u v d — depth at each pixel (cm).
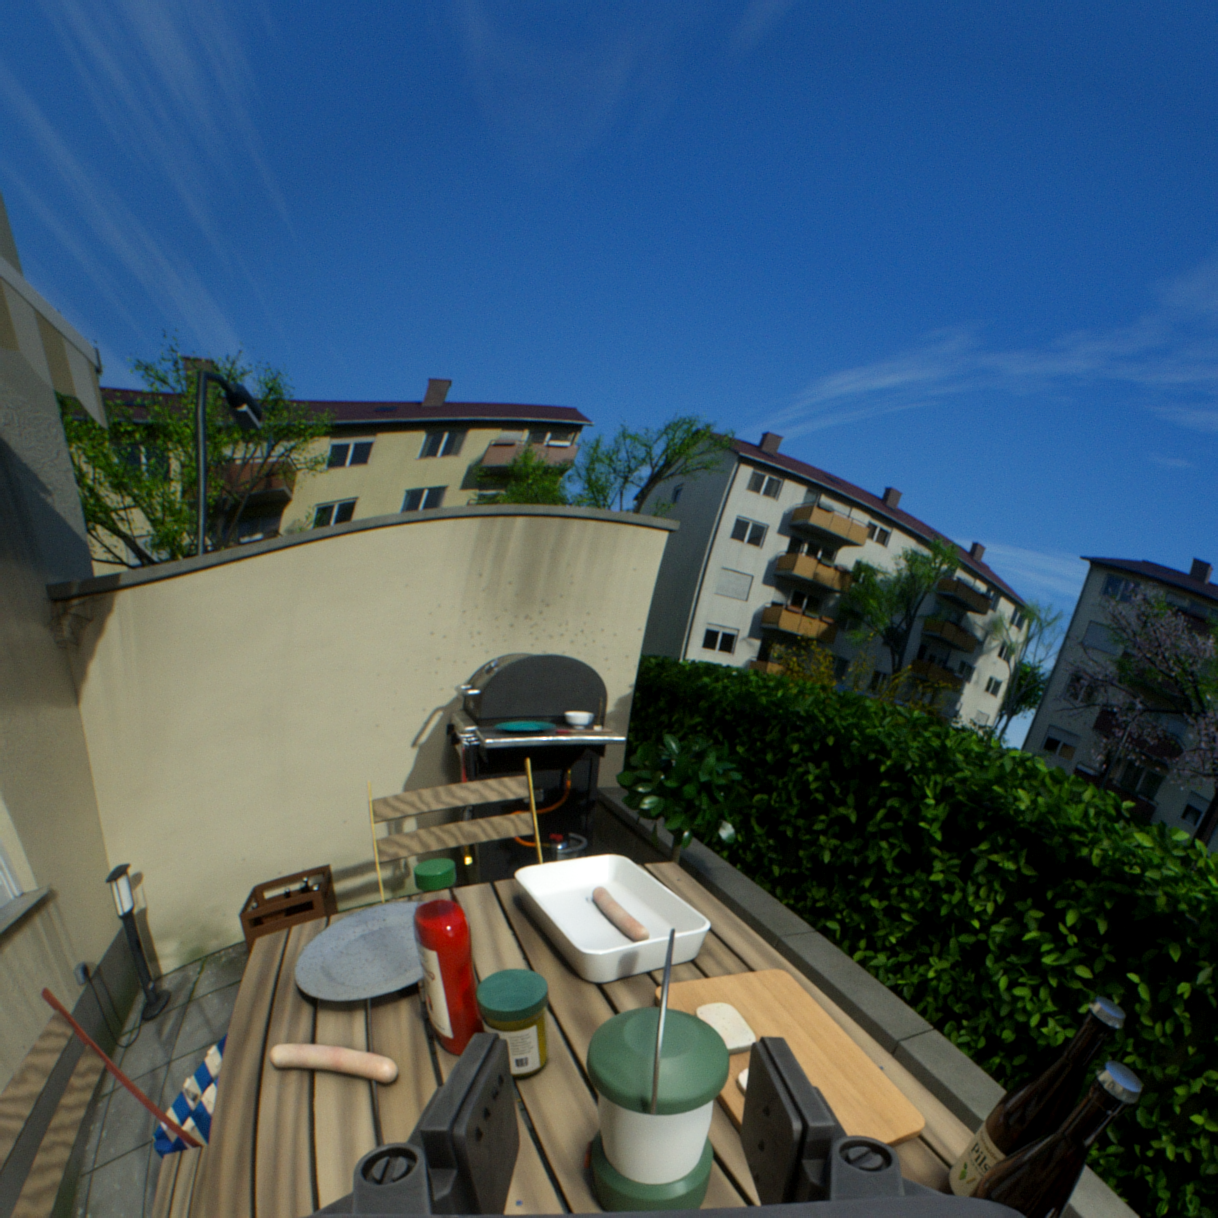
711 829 129.2
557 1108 47.6
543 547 123.3
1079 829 91.4
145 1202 60.4
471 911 68.8
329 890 150.9
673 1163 36.8
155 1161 69.5
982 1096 115.8
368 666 115.3
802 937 150.0
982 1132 44.7
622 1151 35.4
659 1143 34.5
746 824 183.2
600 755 146.3
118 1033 78.8
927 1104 62.4
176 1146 50.5
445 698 149.7
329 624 87.3
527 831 109.7
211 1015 112.2
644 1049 31.7
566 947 62.0
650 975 68.4
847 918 155.3
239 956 136.6
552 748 147.1
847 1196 7.9
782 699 149.7
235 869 122.5
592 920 72.9
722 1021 59.4
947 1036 142.6
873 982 140.8
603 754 144.3
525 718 133.6
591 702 143.5
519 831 108.2
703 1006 60.6
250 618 54.0
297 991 47.0
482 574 117.7
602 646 175.8
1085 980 109.4
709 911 85.1
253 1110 34.5
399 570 91.3
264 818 121.8
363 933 57.5
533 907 67.2
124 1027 83.9
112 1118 63.2
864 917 152.1
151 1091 80.4
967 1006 136.1
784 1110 9.7
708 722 181.4
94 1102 57.8
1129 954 99.5
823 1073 59.1
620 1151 35.5
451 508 80.9
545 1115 46.6
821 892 165.6
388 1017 49.1
